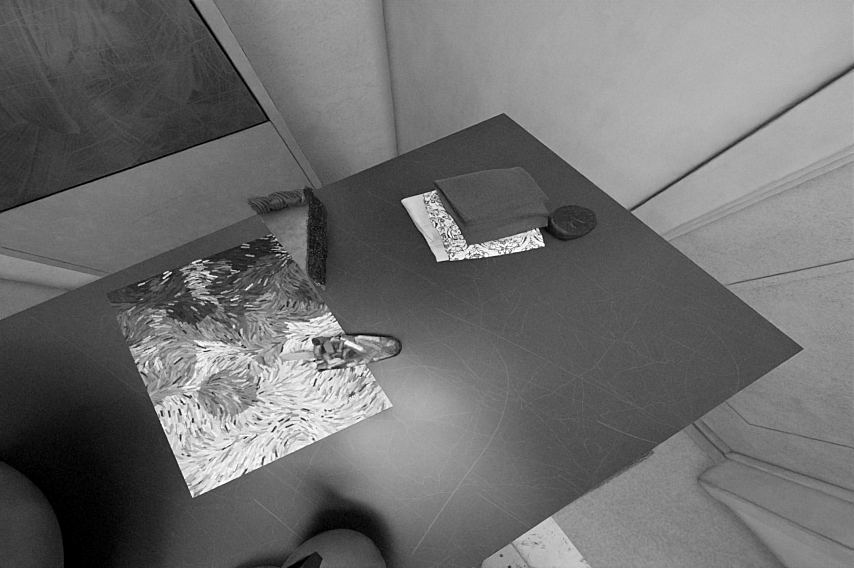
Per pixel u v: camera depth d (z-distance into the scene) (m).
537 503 0.272
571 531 0.862
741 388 0.303
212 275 0.342
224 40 0.324
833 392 0.562
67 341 0.319
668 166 0.406
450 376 0.307
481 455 0.284
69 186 0.392
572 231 0.331
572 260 0.349
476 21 0.504
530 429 0.291
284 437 0.289
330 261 0.348
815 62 0.257
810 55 0.257
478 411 0.297
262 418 0.294
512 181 0.361
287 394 0.301
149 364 0.311
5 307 0.856
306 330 0.322
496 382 0.305
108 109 0.333
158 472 0.280
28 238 0.438
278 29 0.631
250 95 0.387
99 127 0.345
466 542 0.263
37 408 0.298
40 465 0.282
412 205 0.357
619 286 0.338
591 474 0.279
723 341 0.318
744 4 0.267
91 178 0.395
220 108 0.385
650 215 0.459
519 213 0.343
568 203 0.373
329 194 0.378
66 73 0.291
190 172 0.456
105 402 0.300
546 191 0.379
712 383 0.305
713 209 0.383
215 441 0.288
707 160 0.366
